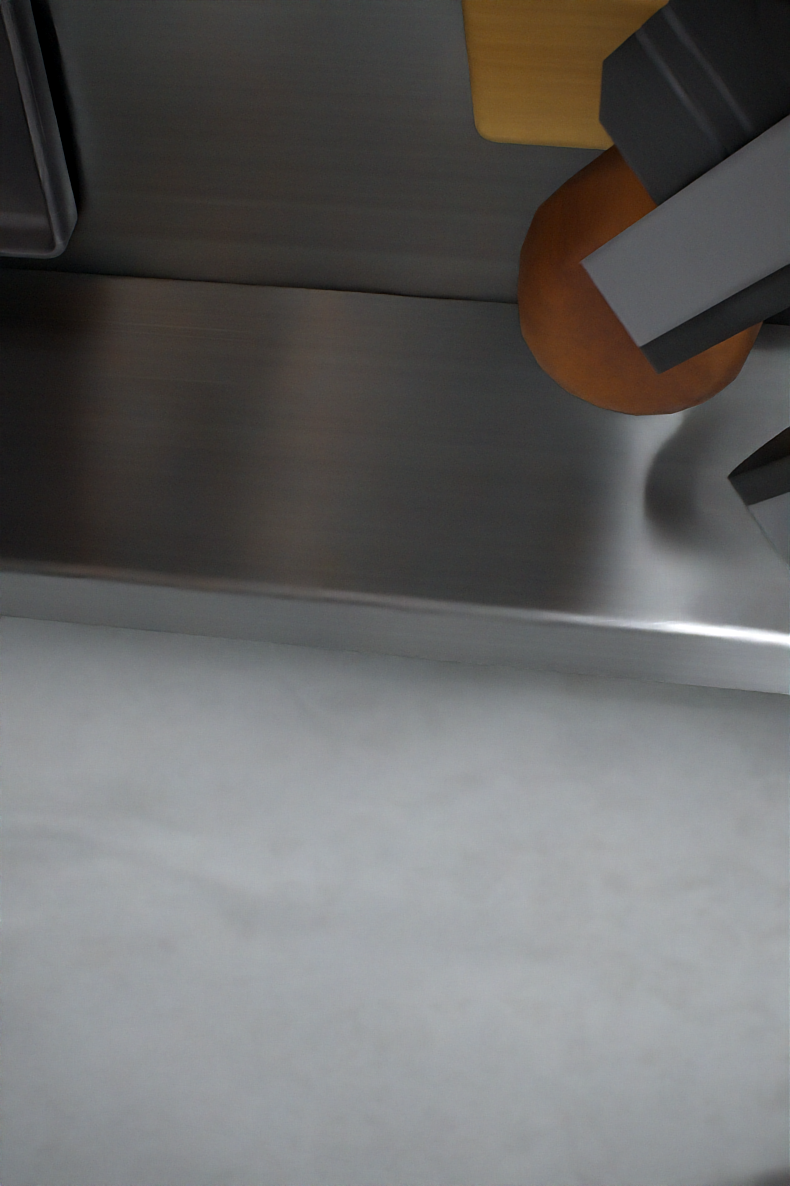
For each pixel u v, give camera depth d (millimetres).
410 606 404
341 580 407
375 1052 380
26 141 434
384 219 435
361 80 416
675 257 135
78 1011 388
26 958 395
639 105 139
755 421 419
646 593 400
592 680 417
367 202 433
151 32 418
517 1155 367
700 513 409
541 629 401
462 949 389
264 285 450
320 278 446
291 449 424
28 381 439
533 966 386
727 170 124
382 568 408
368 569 408
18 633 434
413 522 413
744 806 400
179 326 444
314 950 391
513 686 418
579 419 423
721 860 394
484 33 376
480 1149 368
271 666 425
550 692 417
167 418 431
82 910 399
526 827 401
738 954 384
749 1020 377
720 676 400
